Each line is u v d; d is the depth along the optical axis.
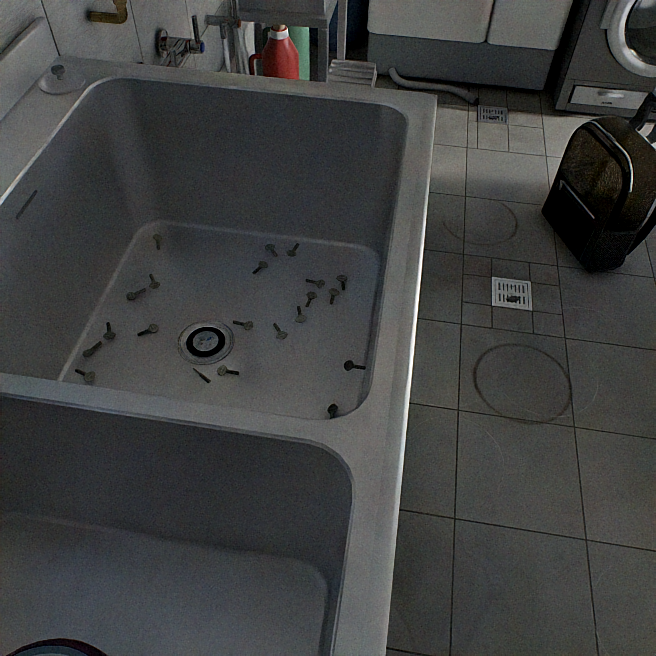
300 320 1.011
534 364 1.732
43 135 0.851
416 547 1.399
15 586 0.743
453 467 1.527
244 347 0.979
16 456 0.678
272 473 0.612
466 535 1.419
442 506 1.462
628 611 1.320
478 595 1.336
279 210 1.101
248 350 0.975
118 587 0.745
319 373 0.949
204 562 0.765
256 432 0.564
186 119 0.995
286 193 1.071
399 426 0.567
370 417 0.574
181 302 1.037
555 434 1.591
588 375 1.711
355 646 0.451
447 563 1.378
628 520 1.448
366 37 2.943
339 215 1.087
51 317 0.898
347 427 0.567
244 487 0.645
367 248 1.125
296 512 0.669
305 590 0.746
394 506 0.518
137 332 0.994
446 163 2.320
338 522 0.620
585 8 2.272
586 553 1.397
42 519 0.795
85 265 0.976
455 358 1.740
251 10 1.860
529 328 1.815
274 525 0.703
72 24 1.051
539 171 2.298
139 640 0.708
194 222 1.154
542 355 1.752
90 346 0.975
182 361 0.959
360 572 0.485
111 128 1.000
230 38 1.923
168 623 0.720
